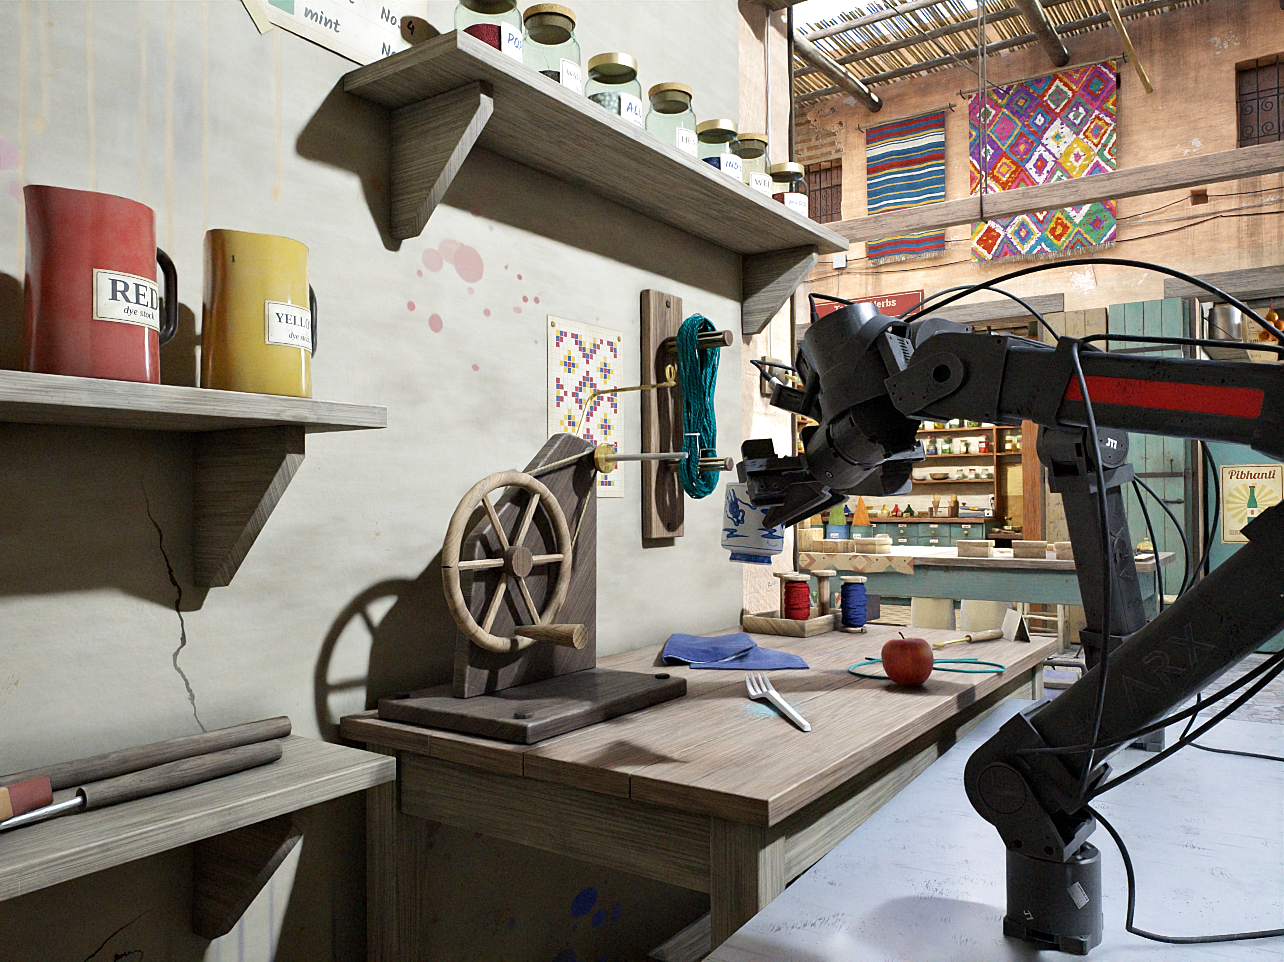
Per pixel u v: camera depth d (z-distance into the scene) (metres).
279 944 1.049
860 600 1.754
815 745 0.963
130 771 0.876
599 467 1.239
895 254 7.478
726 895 0.836
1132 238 6.606
